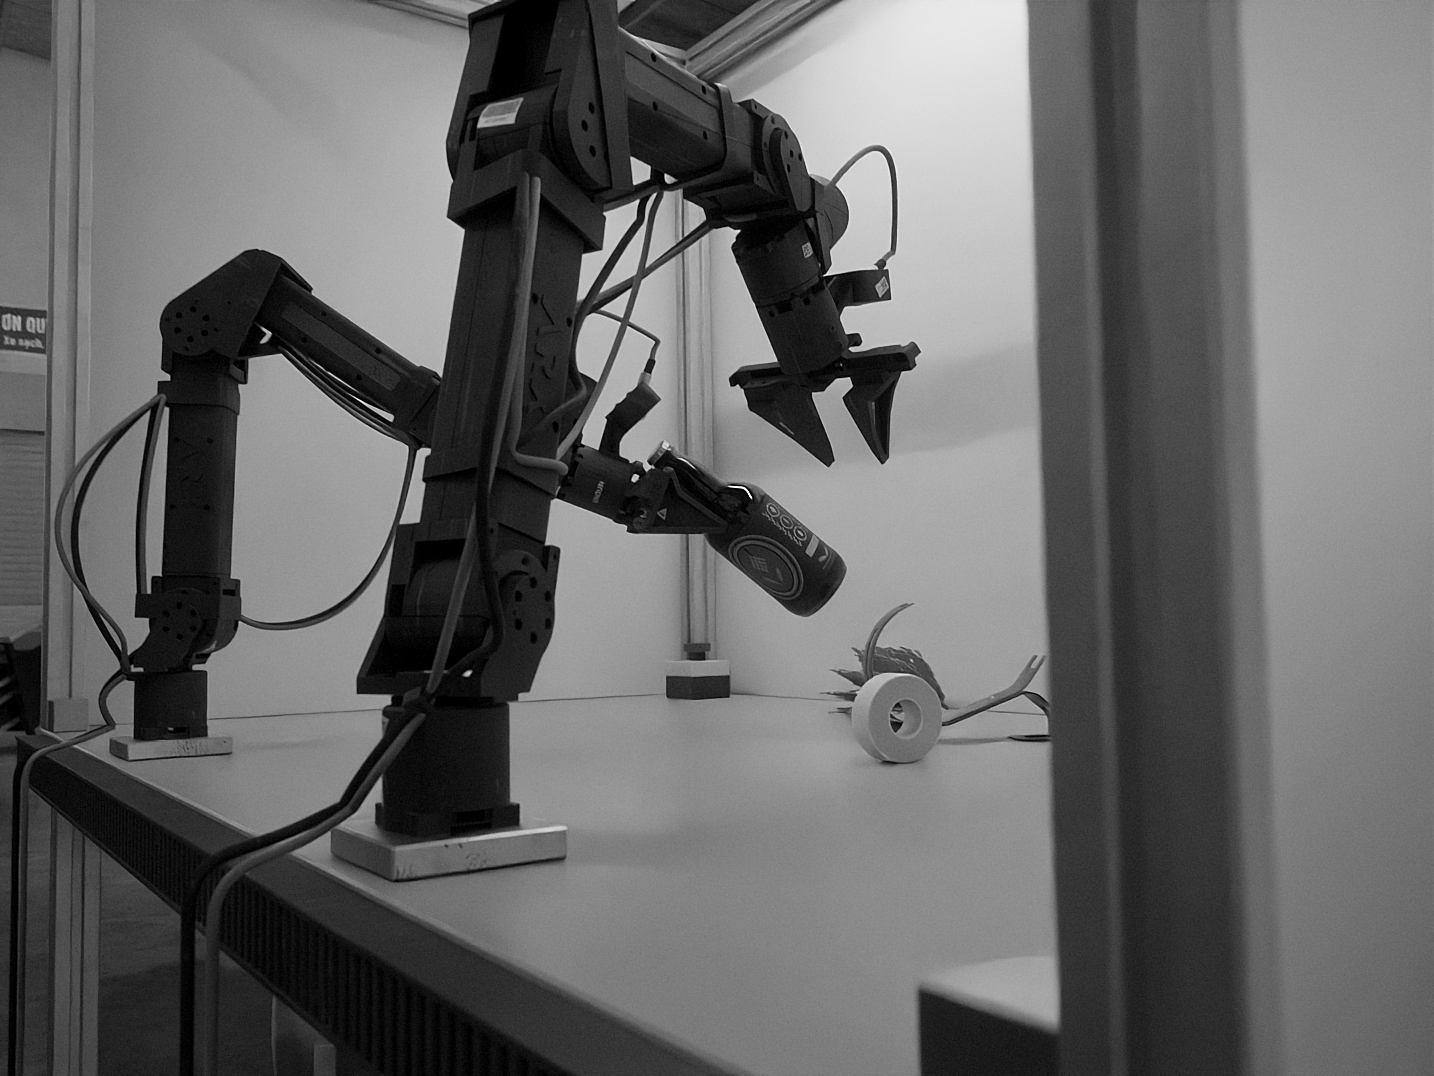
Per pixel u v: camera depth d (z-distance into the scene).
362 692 0.618
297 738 1.268
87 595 1.077
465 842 0.570
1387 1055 0.215
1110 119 0.236
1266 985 0.200
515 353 0.556
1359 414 0.222
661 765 0.981
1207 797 0.209
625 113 0.702
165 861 0.740
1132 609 0.231
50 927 1.419
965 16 1.534
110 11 1.535
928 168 1.582
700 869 0.570
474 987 0.402
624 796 0.811
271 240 1.630
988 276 1.494
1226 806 0.206
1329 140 0.222
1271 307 0.208
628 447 1.921
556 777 0.916
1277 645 0.204
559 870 0.573
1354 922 0.212
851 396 0.947
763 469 1.854
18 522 11.580
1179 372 0.215
